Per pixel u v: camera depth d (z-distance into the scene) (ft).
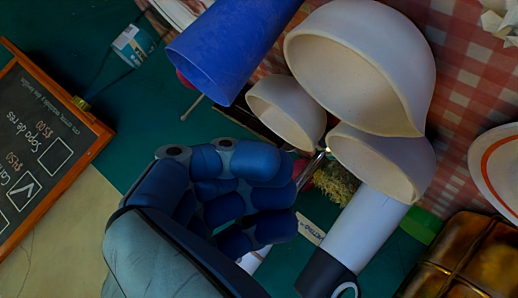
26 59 3.871
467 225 1.446
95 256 3.102
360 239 1.618
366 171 1.491
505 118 0.945
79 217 3.300
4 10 4.919
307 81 1.104
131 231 0.260
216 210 0.470
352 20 0.790
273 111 1.815
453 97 1.016
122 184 3.302
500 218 1.422
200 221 0.456
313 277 1.625
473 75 0.897
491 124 1.001
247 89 2.175
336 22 0.799
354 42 0.765
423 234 2.043
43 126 3.821
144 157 3.346
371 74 1.079
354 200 1.712
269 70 1.789
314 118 1.498
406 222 2.076
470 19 0.770
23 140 3.827
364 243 1.617
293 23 1.271
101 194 3.326
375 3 0.815
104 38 4.125
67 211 3.363
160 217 0.276
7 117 4.035
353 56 1.076
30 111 3.965
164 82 3.621
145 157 3.343
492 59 0.817
